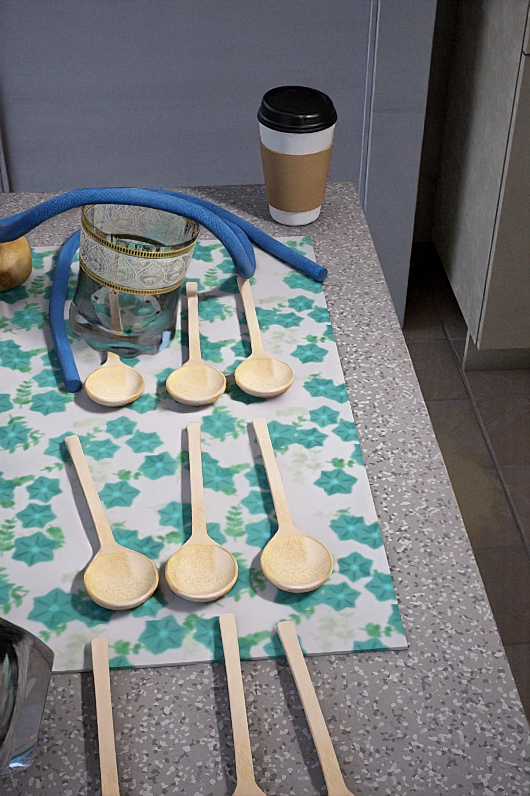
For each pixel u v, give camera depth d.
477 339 2.177
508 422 2.157
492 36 1.962
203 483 0.699
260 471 0.708
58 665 0.588
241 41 1.955
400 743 0.556
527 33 1.779
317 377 0.786
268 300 0.862
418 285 2.538
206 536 0.652
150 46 1.943
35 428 0.739
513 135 1.883
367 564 0.646
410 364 0.804
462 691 0.581
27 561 0.646
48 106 1.990
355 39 1.976
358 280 0.891
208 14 1.919
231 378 0.784
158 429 0.740
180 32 1.933
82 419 0.747
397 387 0.783
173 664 0.591
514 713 0.571
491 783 0.539
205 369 0.778
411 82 2.023
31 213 0.762
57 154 2.050
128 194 0.741
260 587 0.632
